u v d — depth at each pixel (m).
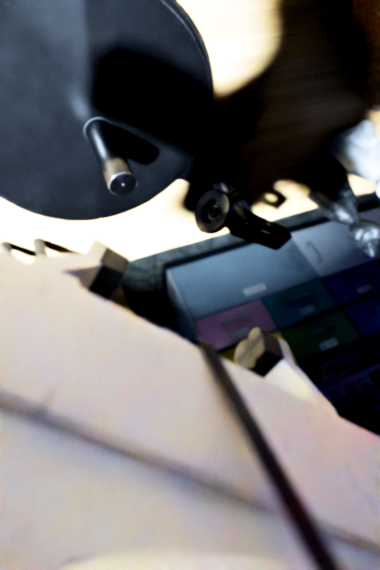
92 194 0.335
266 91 0.331
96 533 0.051
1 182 0.291
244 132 0.359
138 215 0.398
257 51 0.297
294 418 0.095
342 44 0.322
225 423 0.080
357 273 2.034
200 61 0.272
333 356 1.742
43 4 0.212
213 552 0.059
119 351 0.079
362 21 0.274
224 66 0.297
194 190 0.400
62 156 0.293
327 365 1.825
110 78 0.258
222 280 1.973
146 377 0.077
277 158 0.407
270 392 0.098
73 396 0.064
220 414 0.081
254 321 1.846
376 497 0.089
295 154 0.413
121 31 0.237
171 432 0.069
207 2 0.255
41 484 0.052
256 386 0.097
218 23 0.268
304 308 1.897
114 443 0.063
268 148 0.390
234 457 0.073
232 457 0.073
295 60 0.317
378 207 2.408
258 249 2.098
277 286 1.966
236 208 0.351
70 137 0.282
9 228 0.347
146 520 0.057
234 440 0.077
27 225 0.352
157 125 0.302
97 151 0.264
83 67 0.246
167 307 2.341
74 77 0.248
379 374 2.191
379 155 0.391
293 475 0.079
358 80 0.343
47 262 0.102
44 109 0.258
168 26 0.245
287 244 2.127
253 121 0.352
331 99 0.367
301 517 0.055
